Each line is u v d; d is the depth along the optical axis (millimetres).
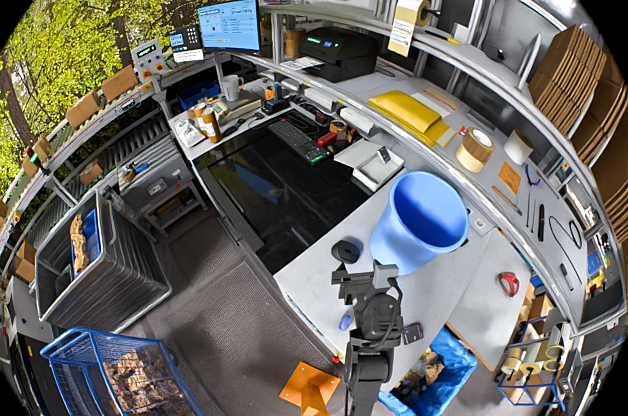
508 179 538
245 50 884
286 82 964
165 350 1179
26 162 604
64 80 772
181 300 1648
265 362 1417
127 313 1224
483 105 815
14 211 553
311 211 992
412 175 702
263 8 686
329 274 838
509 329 646
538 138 610
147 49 934
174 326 1504
